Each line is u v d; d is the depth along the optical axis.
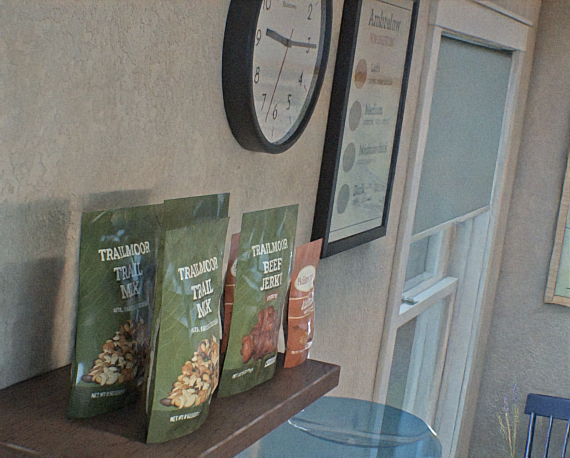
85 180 1.308
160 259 1.283
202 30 1.520
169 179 1.509
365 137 2.219
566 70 3.951
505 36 3.352
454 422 3.816
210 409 1.239
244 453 1.960
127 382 1.185
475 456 4.183
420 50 2.562
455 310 3.770
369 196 2.315
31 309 1.248
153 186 1.470
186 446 1.116
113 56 1.316
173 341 1.103
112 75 1.322
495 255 3.952
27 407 1.161
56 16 1.190
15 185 1.177
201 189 1.608
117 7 1.304
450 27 2.704
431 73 2.618
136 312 1.188
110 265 1.156
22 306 1.230
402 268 2.682
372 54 2.167
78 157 1.285
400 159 2.563
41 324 1.273
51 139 1.226
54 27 1.191
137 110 1.394
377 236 2.397
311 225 2.075
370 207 2.336
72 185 1.284
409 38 2.403
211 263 1.175
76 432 1.110
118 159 1.372
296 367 1.451
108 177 1.357
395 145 2.409
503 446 4.144
